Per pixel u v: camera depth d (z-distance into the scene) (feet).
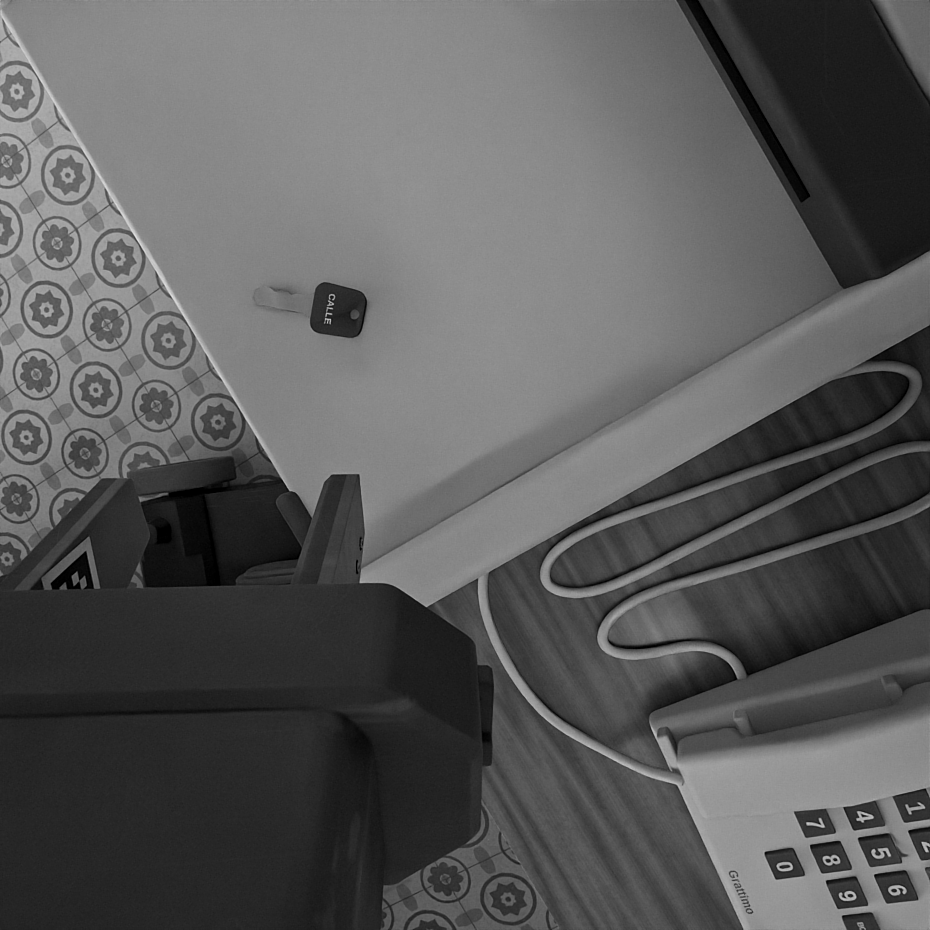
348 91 0.990
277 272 1.031
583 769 1.635
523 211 0.978
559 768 1.642
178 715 0.323
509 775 1.659
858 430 1.464
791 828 1.461
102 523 0.531
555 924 4.851
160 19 1.012
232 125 1.016
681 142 0.943
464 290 1.000
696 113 0.937
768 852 1.485
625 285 0.972
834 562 1.514
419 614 0.389
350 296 1.013
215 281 1.044
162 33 1.014
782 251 0.942
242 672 0.334
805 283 0.943
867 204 0.824
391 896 4.985
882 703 1.347
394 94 0.983
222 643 0.349
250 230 1.029
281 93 1.002
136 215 1.048
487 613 1.601
